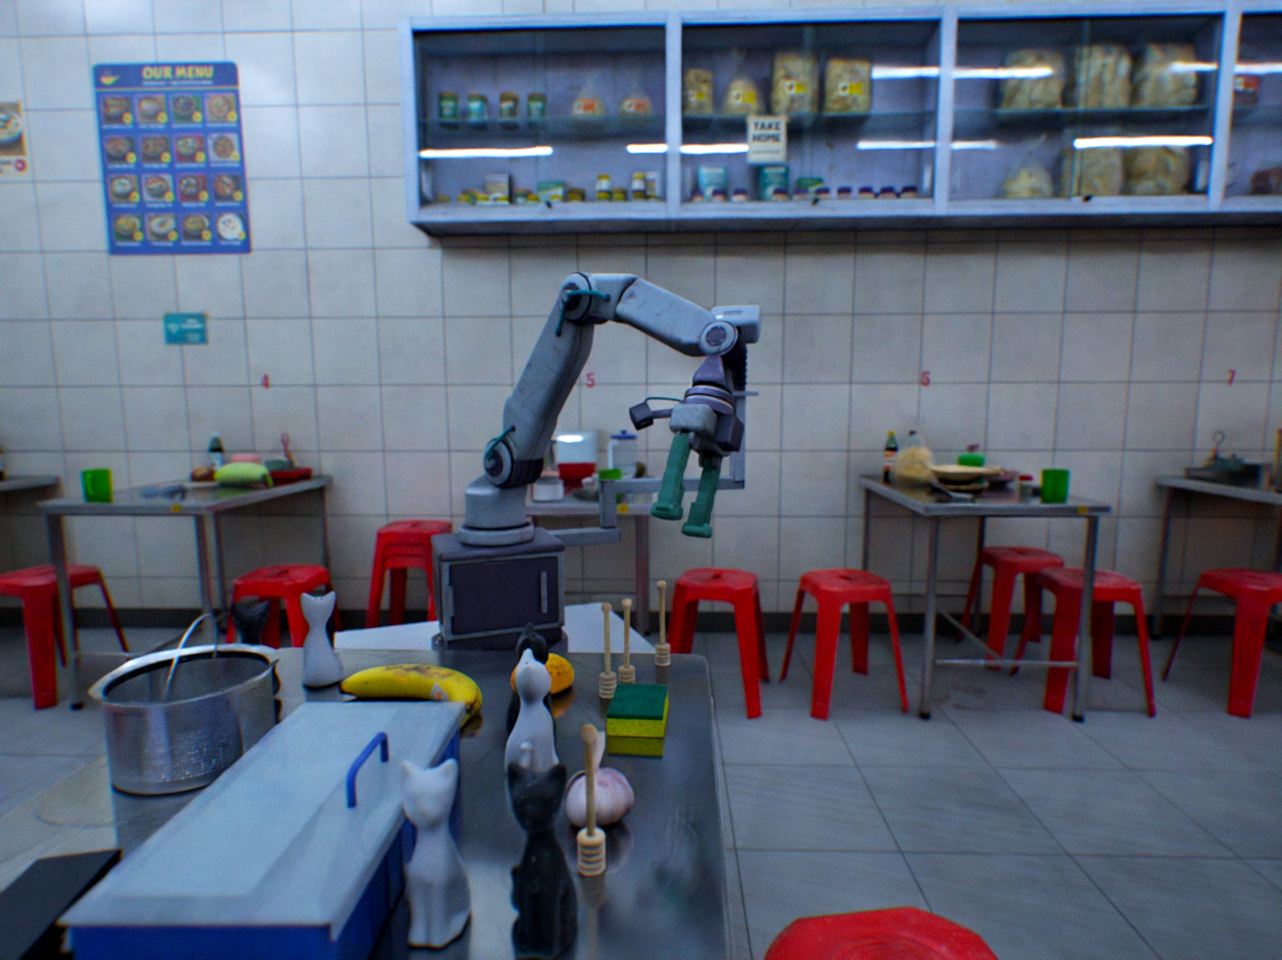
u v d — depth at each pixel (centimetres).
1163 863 164.5
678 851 52.9
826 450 316.6
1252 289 301.9
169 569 333.6
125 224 313.5
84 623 338.4
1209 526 315.2
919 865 164.1
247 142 307.7
